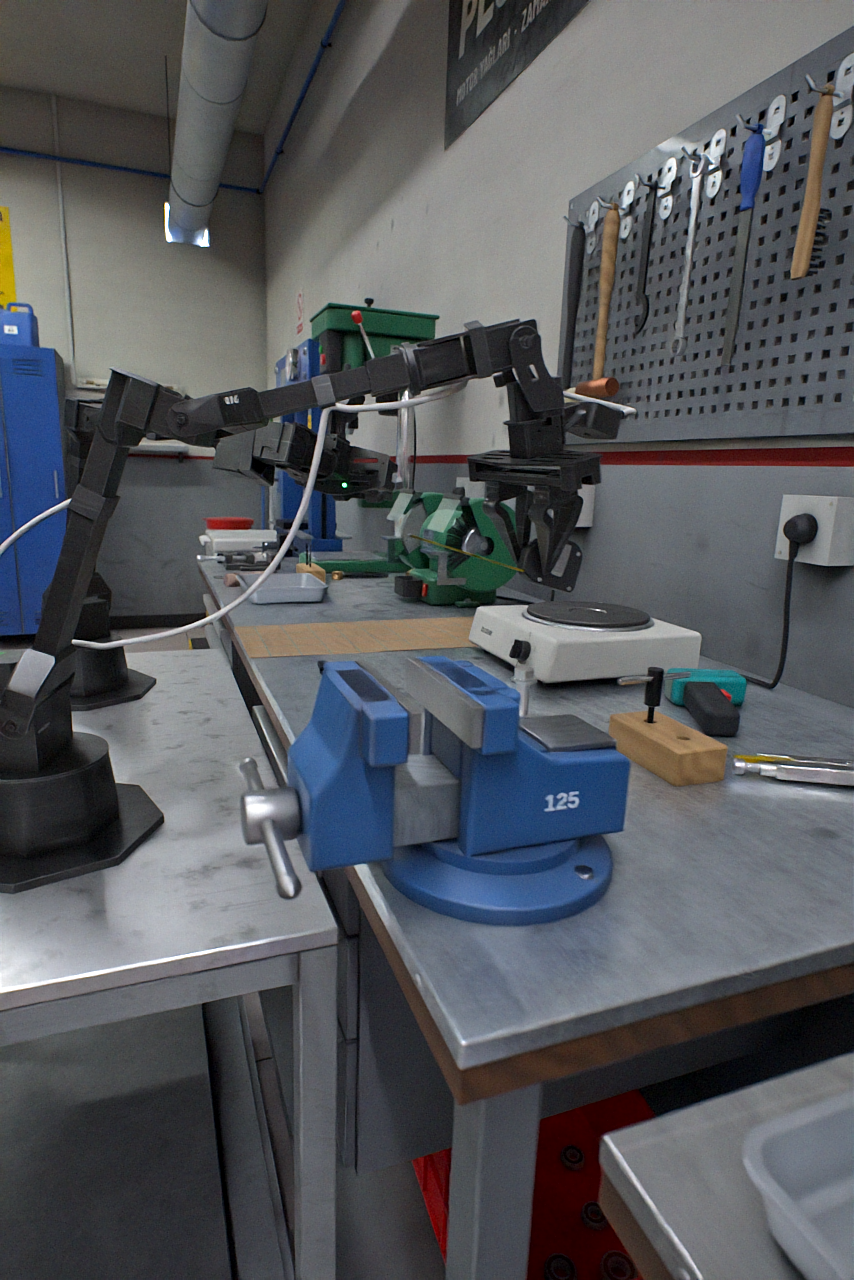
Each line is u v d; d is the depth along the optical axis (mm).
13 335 4343
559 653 943
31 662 647
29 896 611
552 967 421
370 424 2879
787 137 970
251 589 691
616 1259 949
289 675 990
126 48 3874
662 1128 342
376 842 455
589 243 1400
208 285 4922
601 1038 398
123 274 4735
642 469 1317
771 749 779
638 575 1342
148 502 5092
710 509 1163
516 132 1686
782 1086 369
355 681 479
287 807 460
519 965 422
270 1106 1378
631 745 734
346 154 3015
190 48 2693
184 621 5357
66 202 4543
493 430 1870
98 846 676
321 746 466
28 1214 848
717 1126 345
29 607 4522
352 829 447
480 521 1431
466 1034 369
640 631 1013
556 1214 1018
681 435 1188
